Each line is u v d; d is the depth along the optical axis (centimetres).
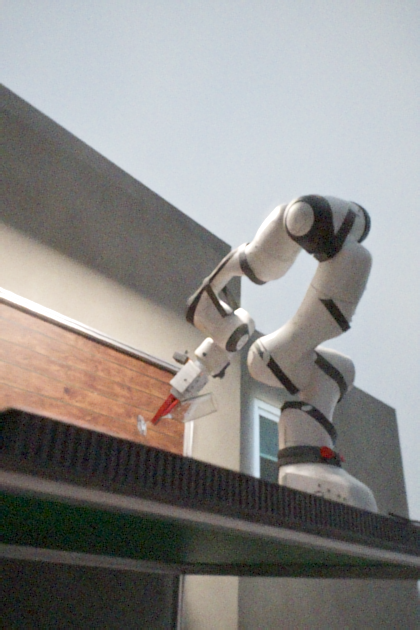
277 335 115.6
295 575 180.1
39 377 199.7
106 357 225.9
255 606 339.1
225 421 278.3
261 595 346.0
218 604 237.9
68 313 224.5
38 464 45.6
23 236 219.6
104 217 257.4
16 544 166.7
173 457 57.7
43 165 238.9
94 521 100.2
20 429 45.4
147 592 212.6
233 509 62.3
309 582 386.2
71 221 241.1
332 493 98.0
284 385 115.1
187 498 57.2
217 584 241.0
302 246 108.9
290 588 369.0
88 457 49.5
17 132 233.6
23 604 176.1
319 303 109.7
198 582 233.3
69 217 241.0
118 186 271.4
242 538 112.7
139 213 277.2
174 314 273.8
